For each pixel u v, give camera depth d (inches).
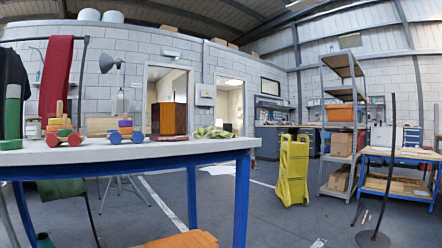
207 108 148.14
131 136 17.00
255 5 201.53
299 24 199.38
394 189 50.03
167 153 16.70
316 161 158.05
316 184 94.10
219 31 274.21
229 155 22.76
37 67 70.15
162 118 19.52
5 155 7.59
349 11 137.74
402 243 26.92
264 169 137.73
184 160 19.09
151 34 115.55
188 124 142.24
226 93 323.59
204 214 66.44
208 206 73.91
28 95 32.93
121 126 16.60
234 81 246.17
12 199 45.87
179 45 129.58
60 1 108.92
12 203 42.85
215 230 54.77
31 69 67.54
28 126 17.85
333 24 159.62
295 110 213.60
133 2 169.28
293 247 42.12
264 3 195.47
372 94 131.16
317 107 179.85
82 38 33.36
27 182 69.01
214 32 277.10
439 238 18.09
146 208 68.69
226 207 72.83
